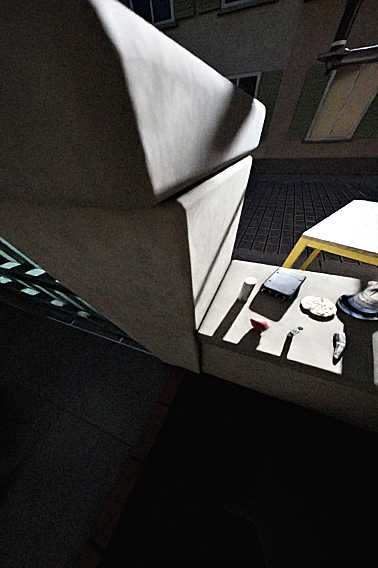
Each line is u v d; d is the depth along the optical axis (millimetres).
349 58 389
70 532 591
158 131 53
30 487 672
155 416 755
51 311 1039
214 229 160
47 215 126
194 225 109
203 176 102
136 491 614
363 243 485
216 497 597
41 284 476
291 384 435
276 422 742
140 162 52
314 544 349
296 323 262
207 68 71
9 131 50
